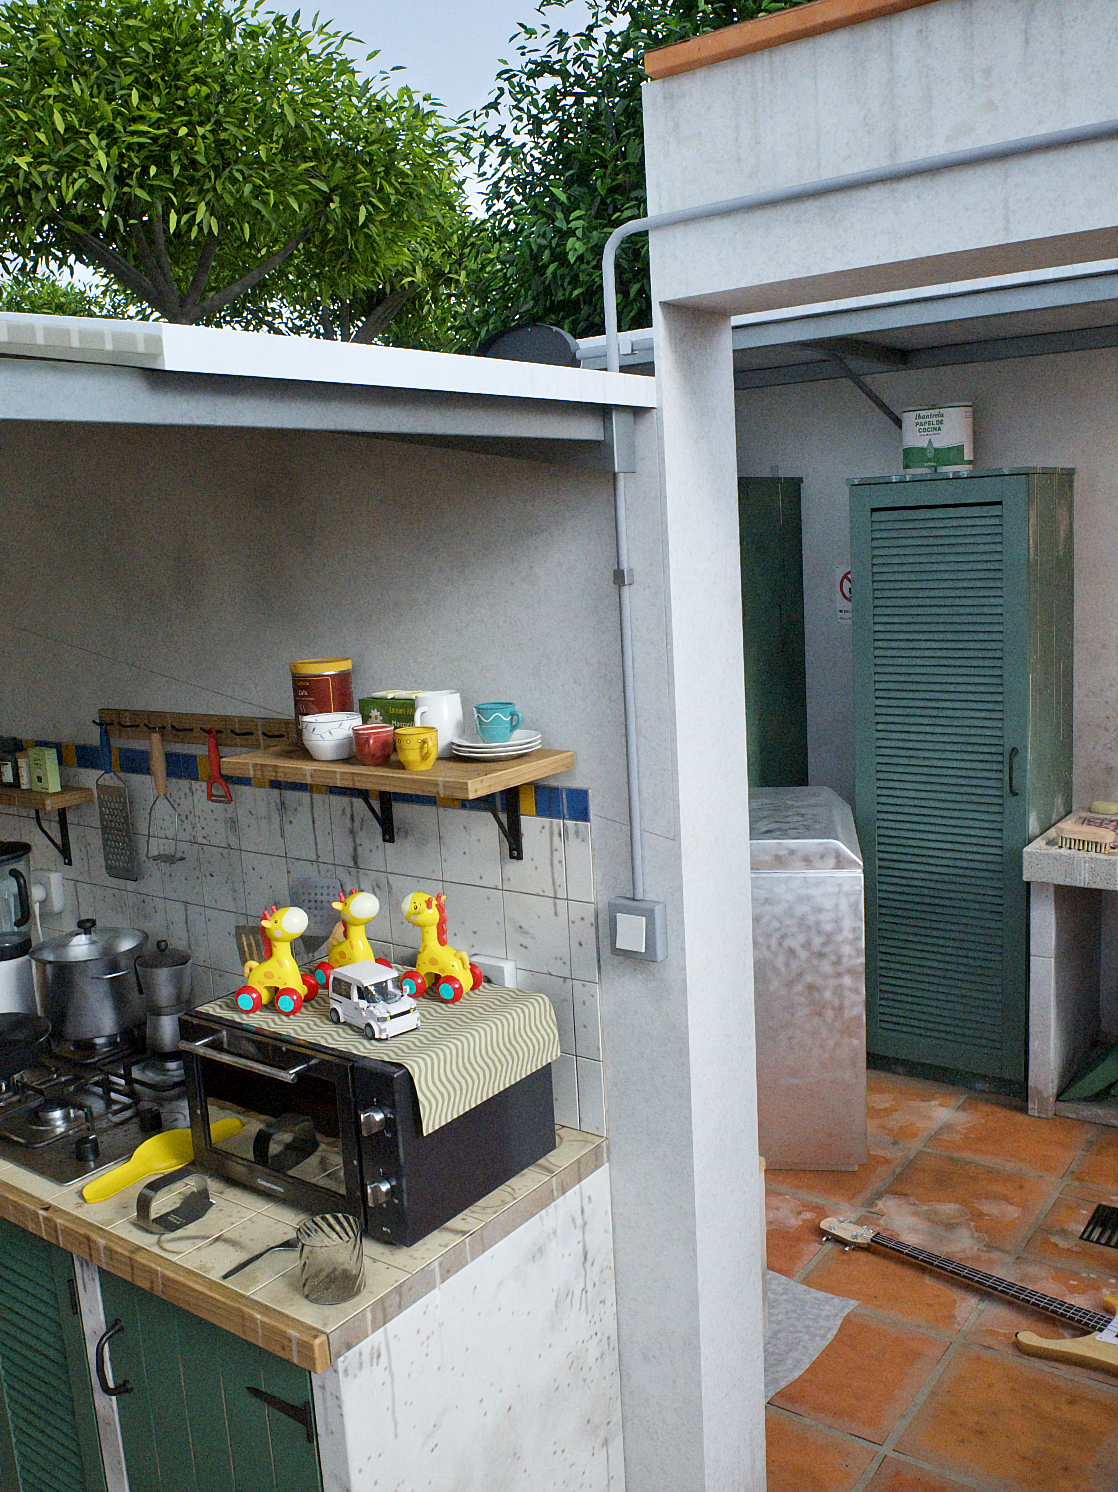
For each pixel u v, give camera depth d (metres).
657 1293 1.997
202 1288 1.642
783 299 1.753
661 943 1.862
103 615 2.563
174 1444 1.813
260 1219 1.807
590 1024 1.977
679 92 1.651
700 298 1.713
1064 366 4.041
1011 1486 2.407
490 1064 1.768
